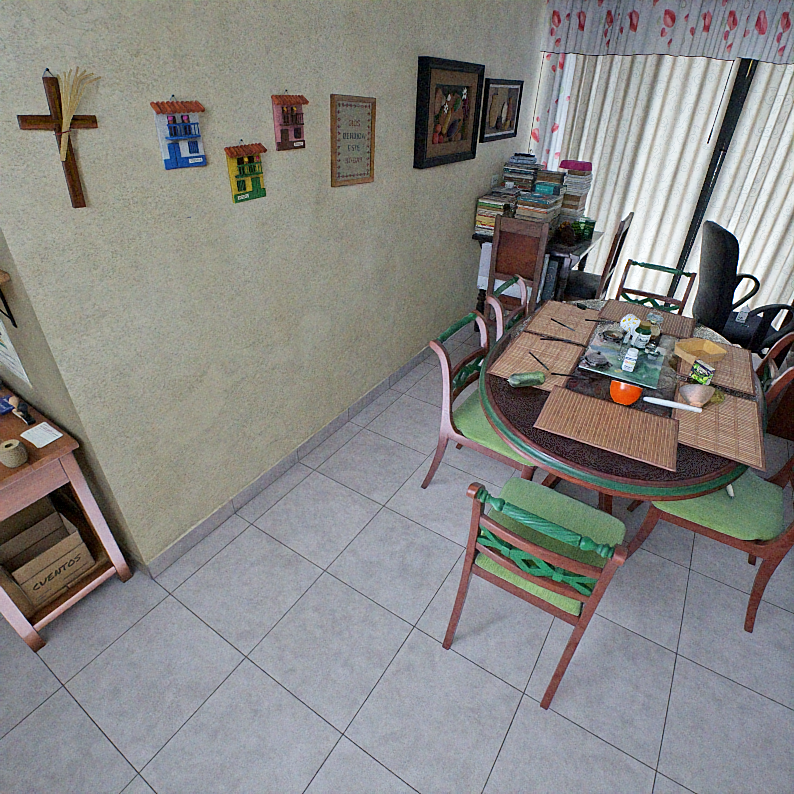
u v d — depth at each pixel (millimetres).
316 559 2014
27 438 1493
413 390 3135
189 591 1865
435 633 1751
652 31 3024
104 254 1338
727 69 2989
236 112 1541
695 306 3205
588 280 3496
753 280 3184
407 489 2376
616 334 2141
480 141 3083
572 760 1408
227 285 1754
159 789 1315
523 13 3024
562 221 3547
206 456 1949
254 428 2148
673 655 1686
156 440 1708
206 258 1637
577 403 1706
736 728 1476
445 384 1984
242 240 1743
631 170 3552
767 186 3170
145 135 1320
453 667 1647
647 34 3037
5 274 1203
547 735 1467
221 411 1939
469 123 2808
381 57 2037
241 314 1860
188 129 1408
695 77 3107
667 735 1463
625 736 1463
